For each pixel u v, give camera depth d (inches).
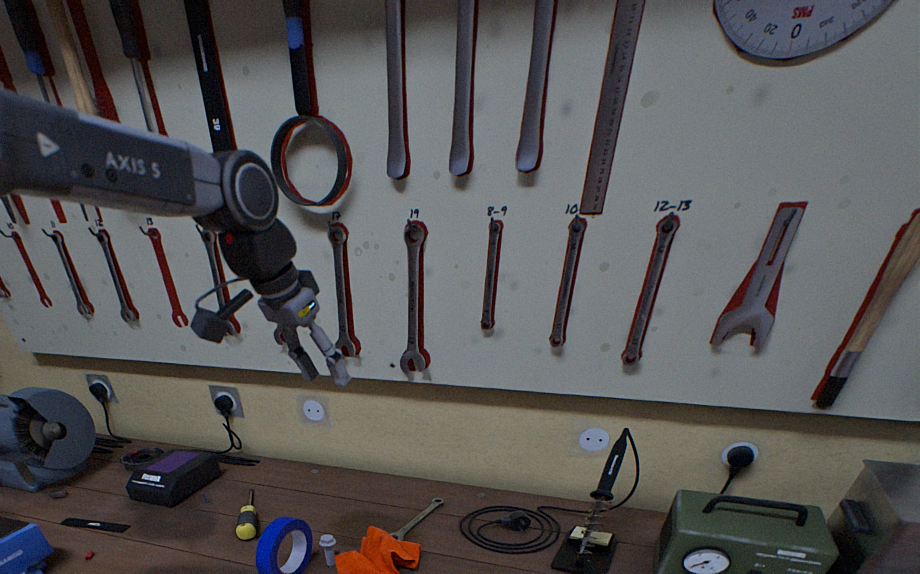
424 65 25.53
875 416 28.42
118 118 32.27
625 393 32.28
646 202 25.94
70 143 12.40
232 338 39.89
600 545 32.97
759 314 26.90
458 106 25.71
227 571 33.53
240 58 28.00
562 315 30.23
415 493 41.08
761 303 26.59
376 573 31.90
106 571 34.05
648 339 29.88
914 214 22.97
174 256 37.09
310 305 20.06
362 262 32.74
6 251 42.12
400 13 24.38
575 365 32.25
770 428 32.07
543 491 40.77
